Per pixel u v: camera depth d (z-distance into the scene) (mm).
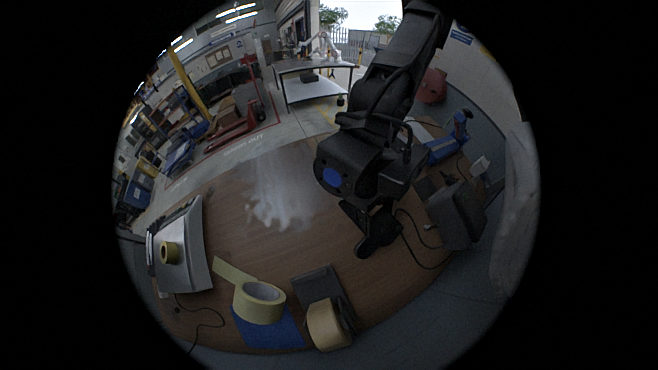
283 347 150
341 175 131
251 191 335
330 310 142
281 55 4021
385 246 274
